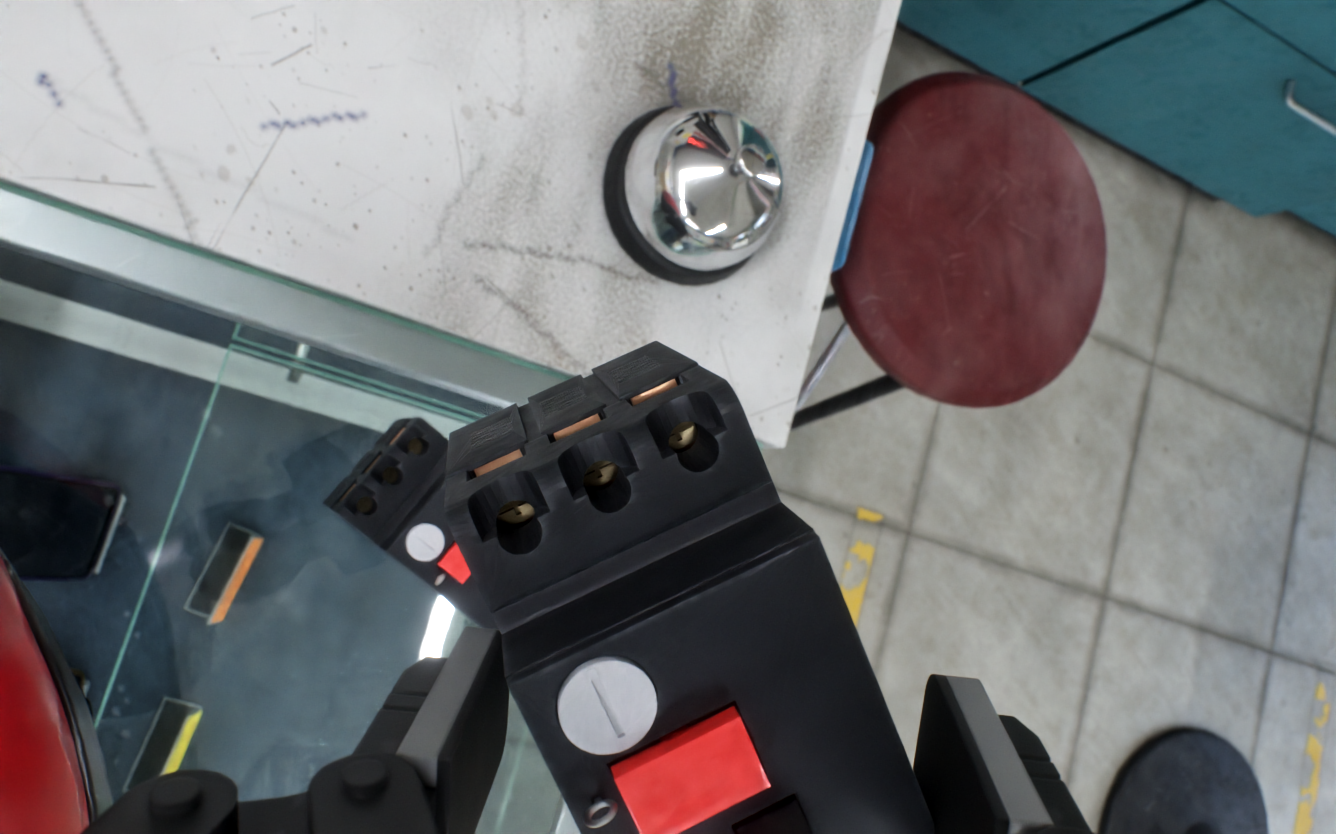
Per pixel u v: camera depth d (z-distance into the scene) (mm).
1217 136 1637
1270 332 2015
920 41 1705
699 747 130
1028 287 928
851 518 1622
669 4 477
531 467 145
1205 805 1854
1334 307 2092
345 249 416
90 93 382
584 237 457
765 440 490
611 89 464
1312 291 2067
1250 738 1956
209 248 397
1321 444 2063
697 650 131
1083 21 1445
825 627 134
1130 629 1846
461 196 435
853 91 516
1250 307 1996
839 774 138
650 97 471
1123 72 1537
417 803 110
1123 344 1863
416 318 427
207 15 399
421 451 378
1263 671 1976
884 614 1641
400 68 427
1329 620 2054
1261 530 1987
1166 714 1873
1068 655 1788
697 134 427
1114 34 1455
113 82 385
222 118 400
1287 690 2000
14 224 378
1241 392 1978
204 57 398
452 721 127
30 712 231
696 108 436
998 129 923
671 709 132
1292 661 2008
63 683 254
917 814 141
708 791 131
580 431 154
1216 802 1867
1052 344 942
